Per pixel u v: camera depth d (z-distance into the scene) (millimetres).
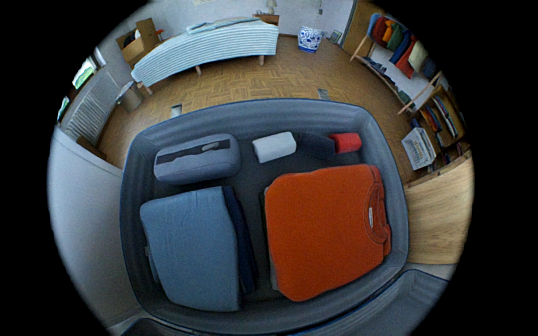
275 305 189
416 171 710
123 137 778
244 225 263
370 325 78
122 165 691
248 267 219
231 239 184
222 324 132
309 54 1191
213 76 946
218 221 188
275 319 145
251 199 283
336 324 102
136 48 557
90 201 198
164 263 163
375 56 980
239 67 989
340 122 296
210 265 168
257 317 155
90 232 163
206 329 111
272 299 213
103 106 627
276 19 962
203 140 231
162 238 175
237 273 170
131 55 613
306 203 205
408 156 745
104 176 296
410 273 100
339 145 271
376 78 1238
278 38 1449
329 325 103
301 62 1064
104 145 777
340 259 179
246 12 904
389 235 190
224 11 793
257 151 259
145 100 918
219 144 224
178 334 88
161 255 167
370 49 904
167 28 708
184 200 192
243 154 312
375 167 233
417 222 305
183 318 127
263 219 267
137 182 222
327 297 173
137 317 166
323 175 218
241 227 237
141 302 109
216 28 514
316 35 864
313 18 951
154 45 847
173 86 941
